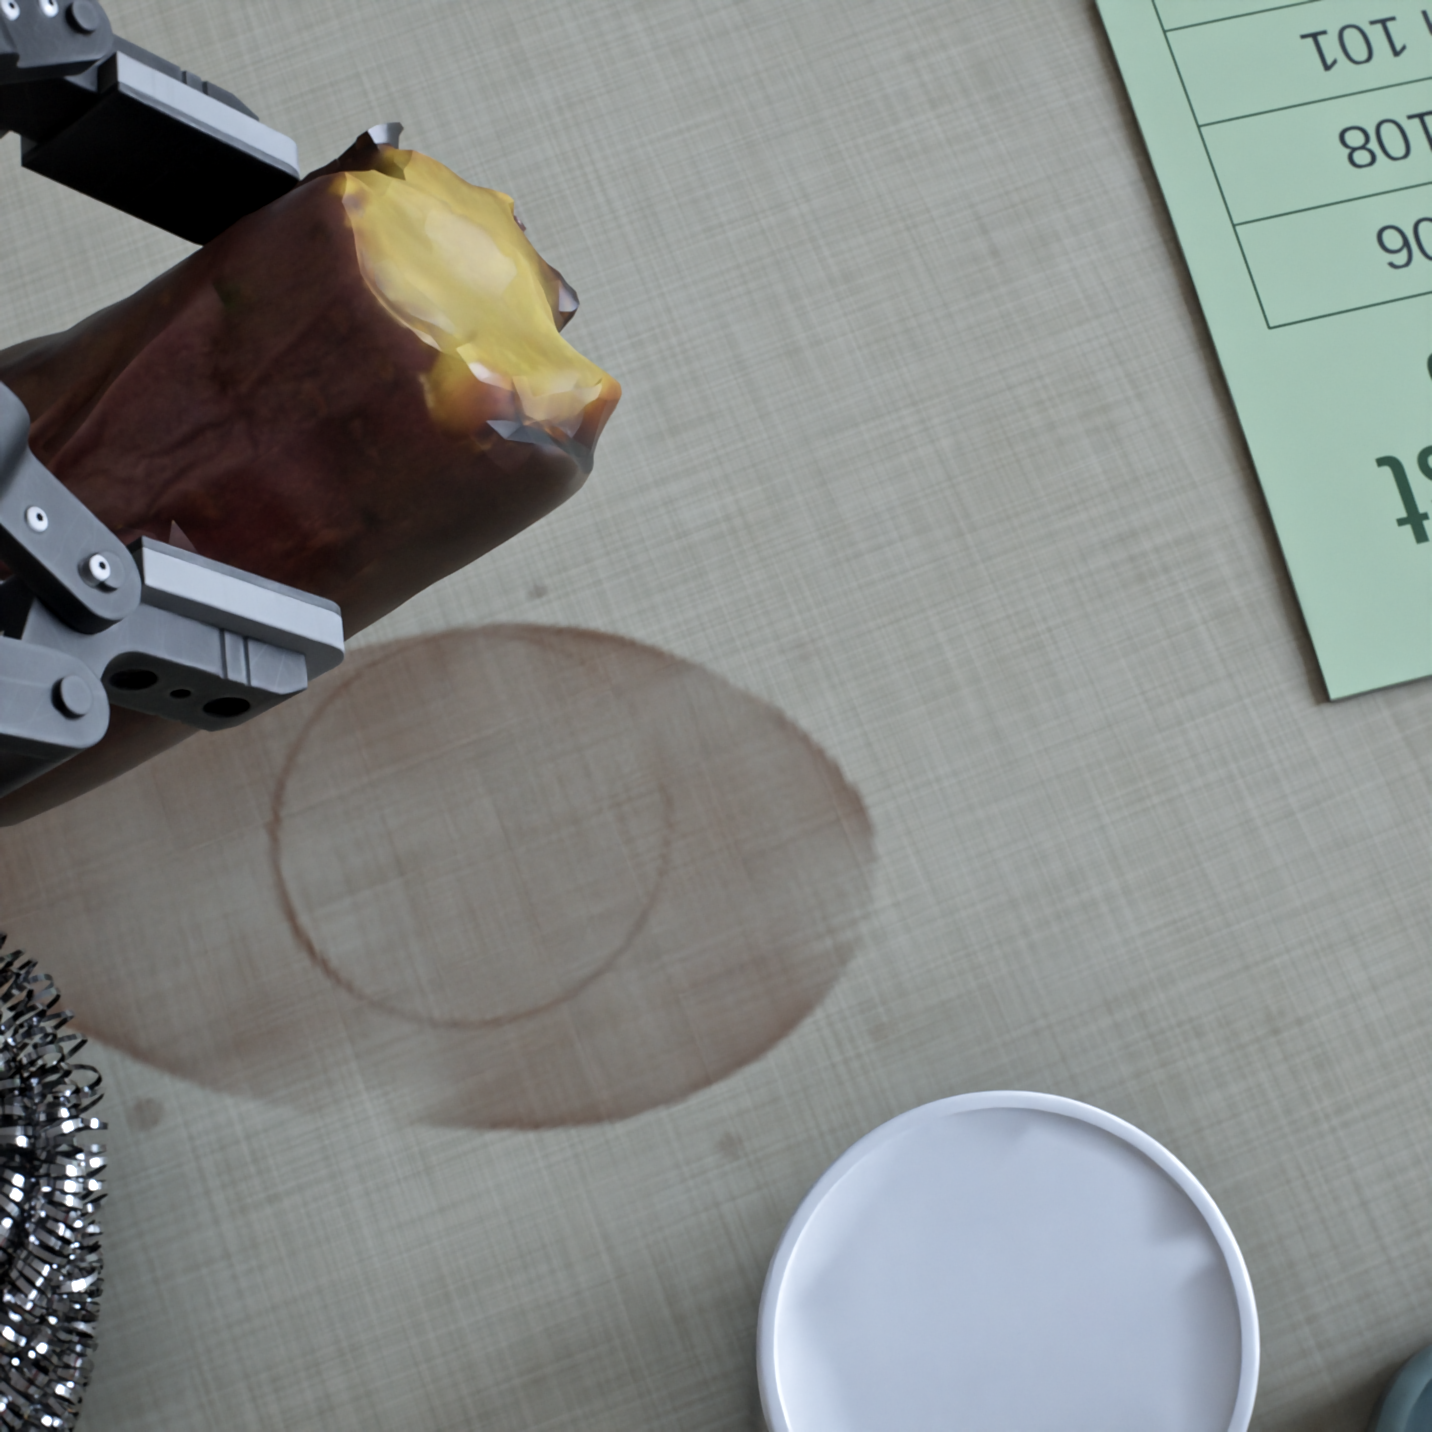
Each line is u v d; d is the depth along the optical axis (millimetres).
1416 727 422
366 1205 406
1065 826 420
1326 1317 392
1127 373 447
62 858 428
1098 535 437
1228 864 417
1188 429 442
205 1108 412
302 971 419
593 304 457
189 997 419
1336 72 463
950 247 457
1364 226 452
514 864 423
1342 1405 387
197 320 345
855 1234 316
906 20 473
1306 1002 408
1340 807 419
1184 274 452
